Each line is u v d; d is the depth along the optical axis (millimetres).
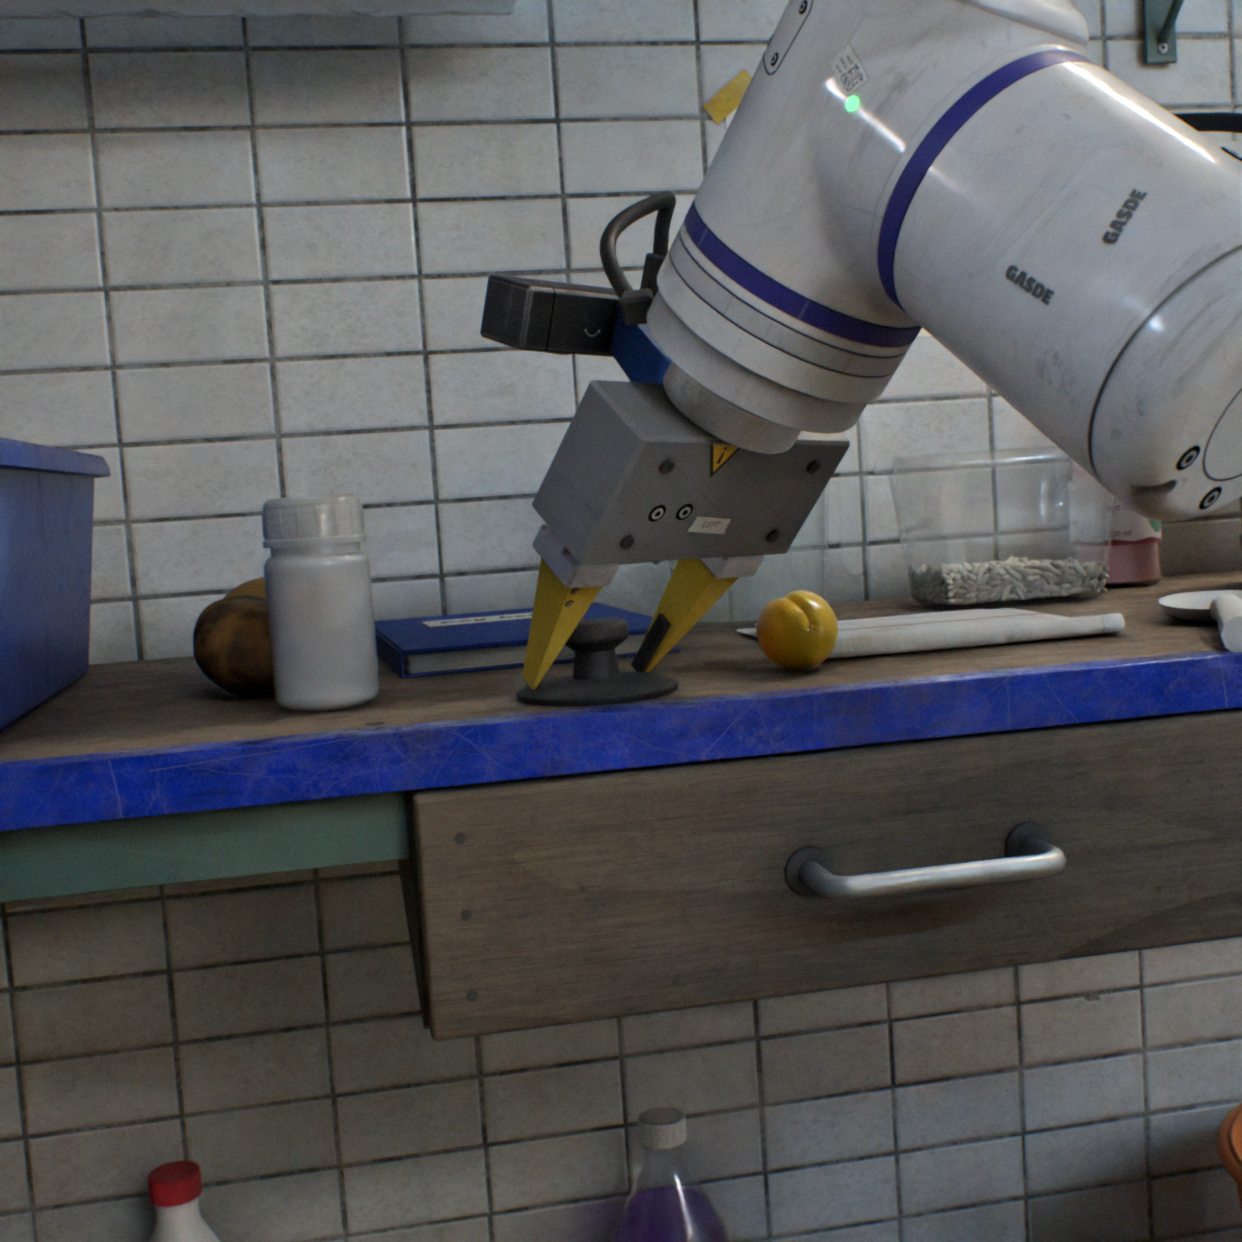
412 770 619
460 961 628
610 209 1043
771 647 714
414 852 638
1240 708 694
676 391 602
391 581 1033
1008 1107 1144
